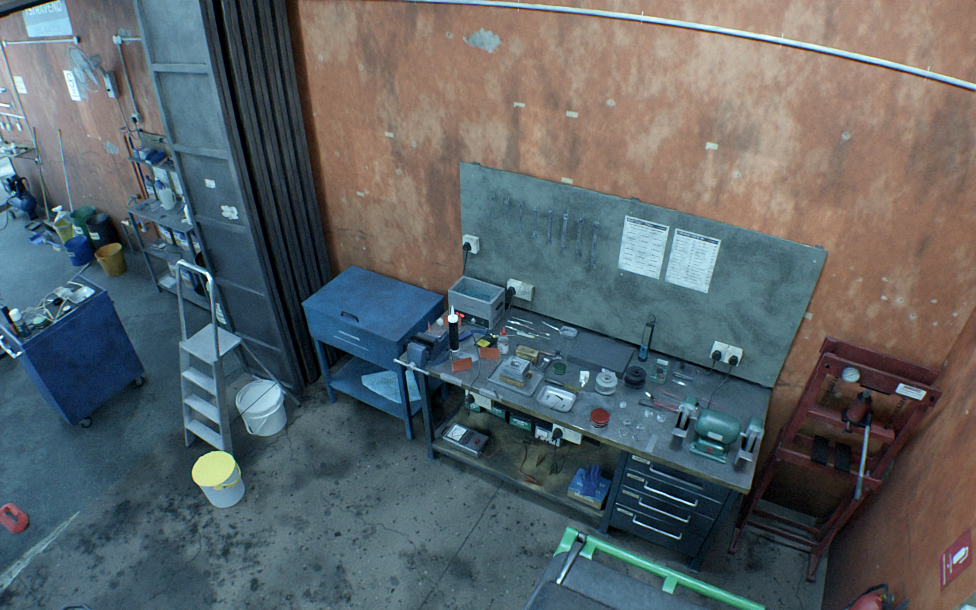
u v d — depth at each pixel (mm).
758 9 1875
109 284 5063
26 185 6515
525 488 3166
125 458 3411
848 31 1756
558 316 3141
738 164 2245
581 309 3034
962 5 1502
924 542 1785
